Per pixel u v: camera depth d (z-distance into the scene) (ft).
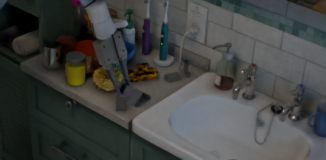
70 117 7.522
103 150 7.297
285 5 6.639
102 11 6.578
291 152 6.815
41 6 7.738
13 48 8.659
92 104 6.967
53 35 8.116
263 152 7.033
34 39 8.590
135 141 6.841
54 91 7.487
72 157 7.473
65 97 7.384
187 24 7.596
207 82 7.448
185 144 6.389
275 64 7.025
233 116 7.220
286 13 6.676
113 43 6.805
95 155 7.458
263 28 6.943
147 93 7.196
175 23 7.777
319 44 6.545
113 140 7.138
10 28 8.766
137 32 8.215
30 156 9.212
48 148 8.133
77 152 7.672
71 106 7.215
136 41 8.261
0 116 9.370
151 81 7.425
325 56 6.552
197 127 7.284
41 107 7.860
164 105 6.976
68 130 7.613
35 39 8.601
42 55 7.810
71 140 7.655
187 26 7.609
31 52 8.599
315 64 6.677
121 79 7.267
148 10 7.657
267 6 6.795
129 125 6.725
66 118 7.586
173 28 7.831
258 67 7.202
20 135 9.178
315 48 6.597
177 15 7.704
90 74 7.449
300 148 6.695
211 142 7.196
